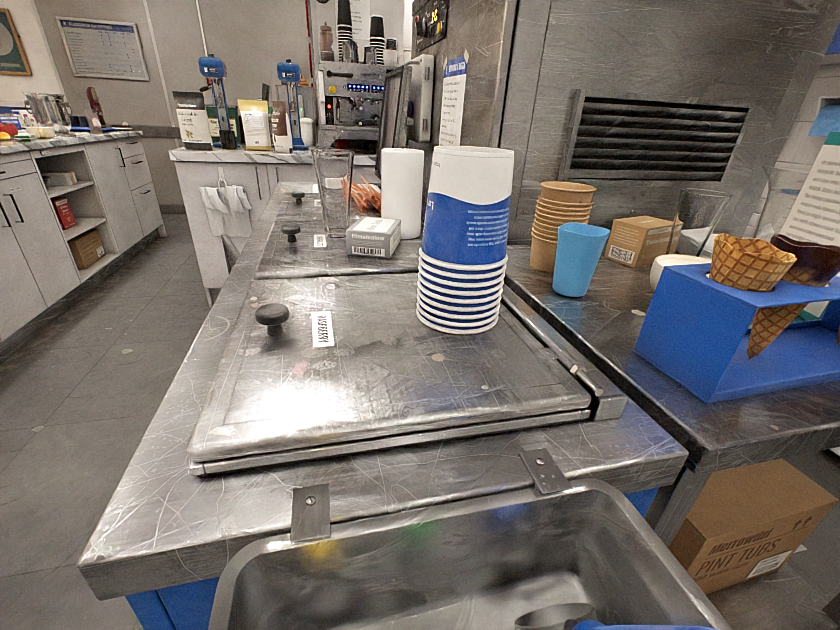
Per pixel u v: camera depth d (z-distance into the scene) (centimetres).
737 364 42.3
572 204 60.1
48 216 208.4
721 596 85.6
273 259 57.6
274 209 99.4
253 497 25.6
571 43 68.5
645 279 65.8
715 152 85.4
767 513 75.6
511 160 34.5
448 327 40.0
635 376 40.0
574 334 48.1
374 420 28.3
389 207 67.7
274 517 24.4
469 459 29.3
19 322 184.0
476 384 32.7
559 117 74.1
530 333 41.1
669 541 41.7
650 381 39.4
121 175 287.9
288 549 23.3
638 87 74.9
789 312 38.5
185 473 27.0
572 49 69.0
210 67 203.3
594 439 31.7
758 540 77.6
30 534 110.0
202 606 26.9
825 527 123.3
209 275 226.4
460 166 33.3
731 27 73.7
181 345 199.7
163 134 402.6
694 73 76.2
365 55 204.2
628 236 70.7
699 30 72.6
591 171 79.1
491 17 69.4
